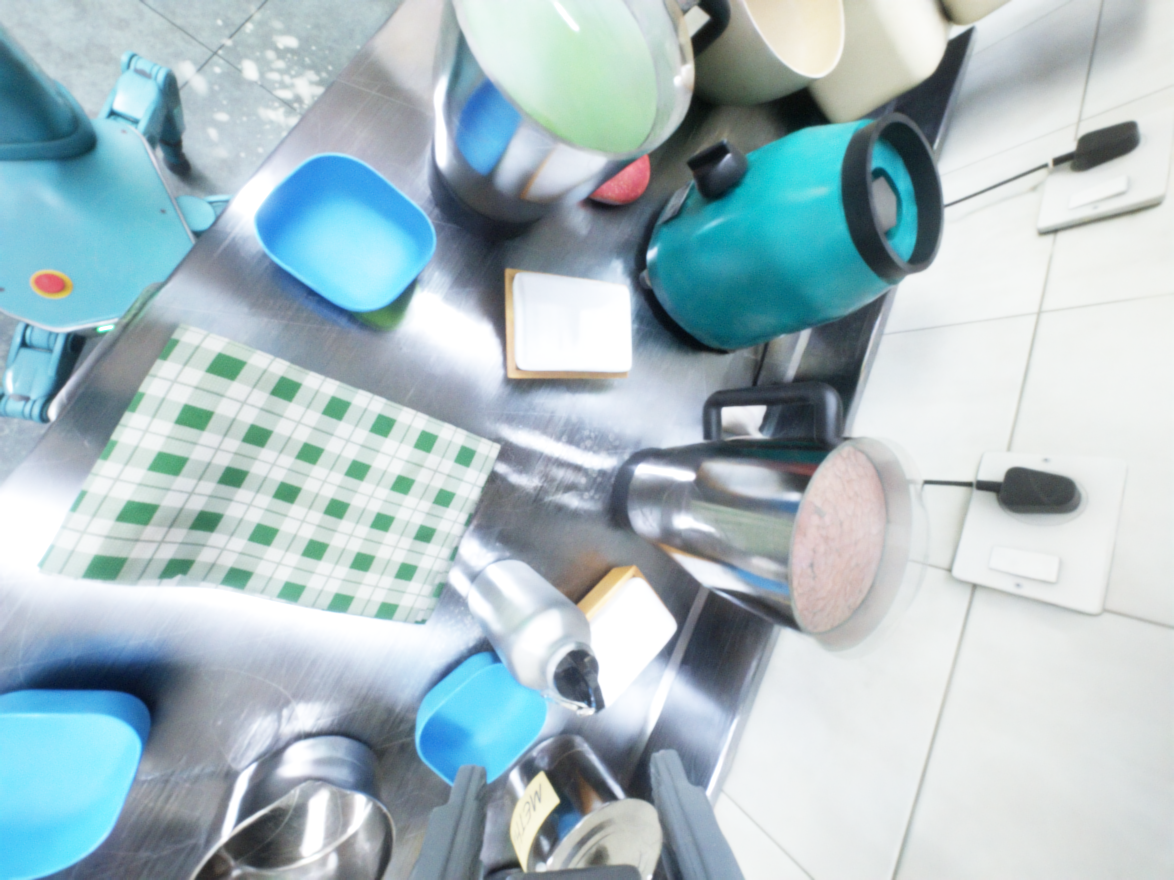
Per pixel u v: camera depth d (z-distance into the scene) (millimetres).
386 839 303
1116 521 292
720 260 378
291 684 312
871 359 514
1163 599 268
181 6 883
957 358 450
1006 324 428
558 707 427
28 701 224
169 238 698
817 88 547
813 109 605
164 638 275
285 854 311
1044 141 492
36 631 245
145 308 266
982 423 402
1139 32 465
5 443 783
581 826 325
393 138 335
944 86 635
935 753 315
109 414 259
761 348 561
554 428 415
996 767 288
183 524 263
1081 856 244
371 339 333
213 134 921
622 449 455
